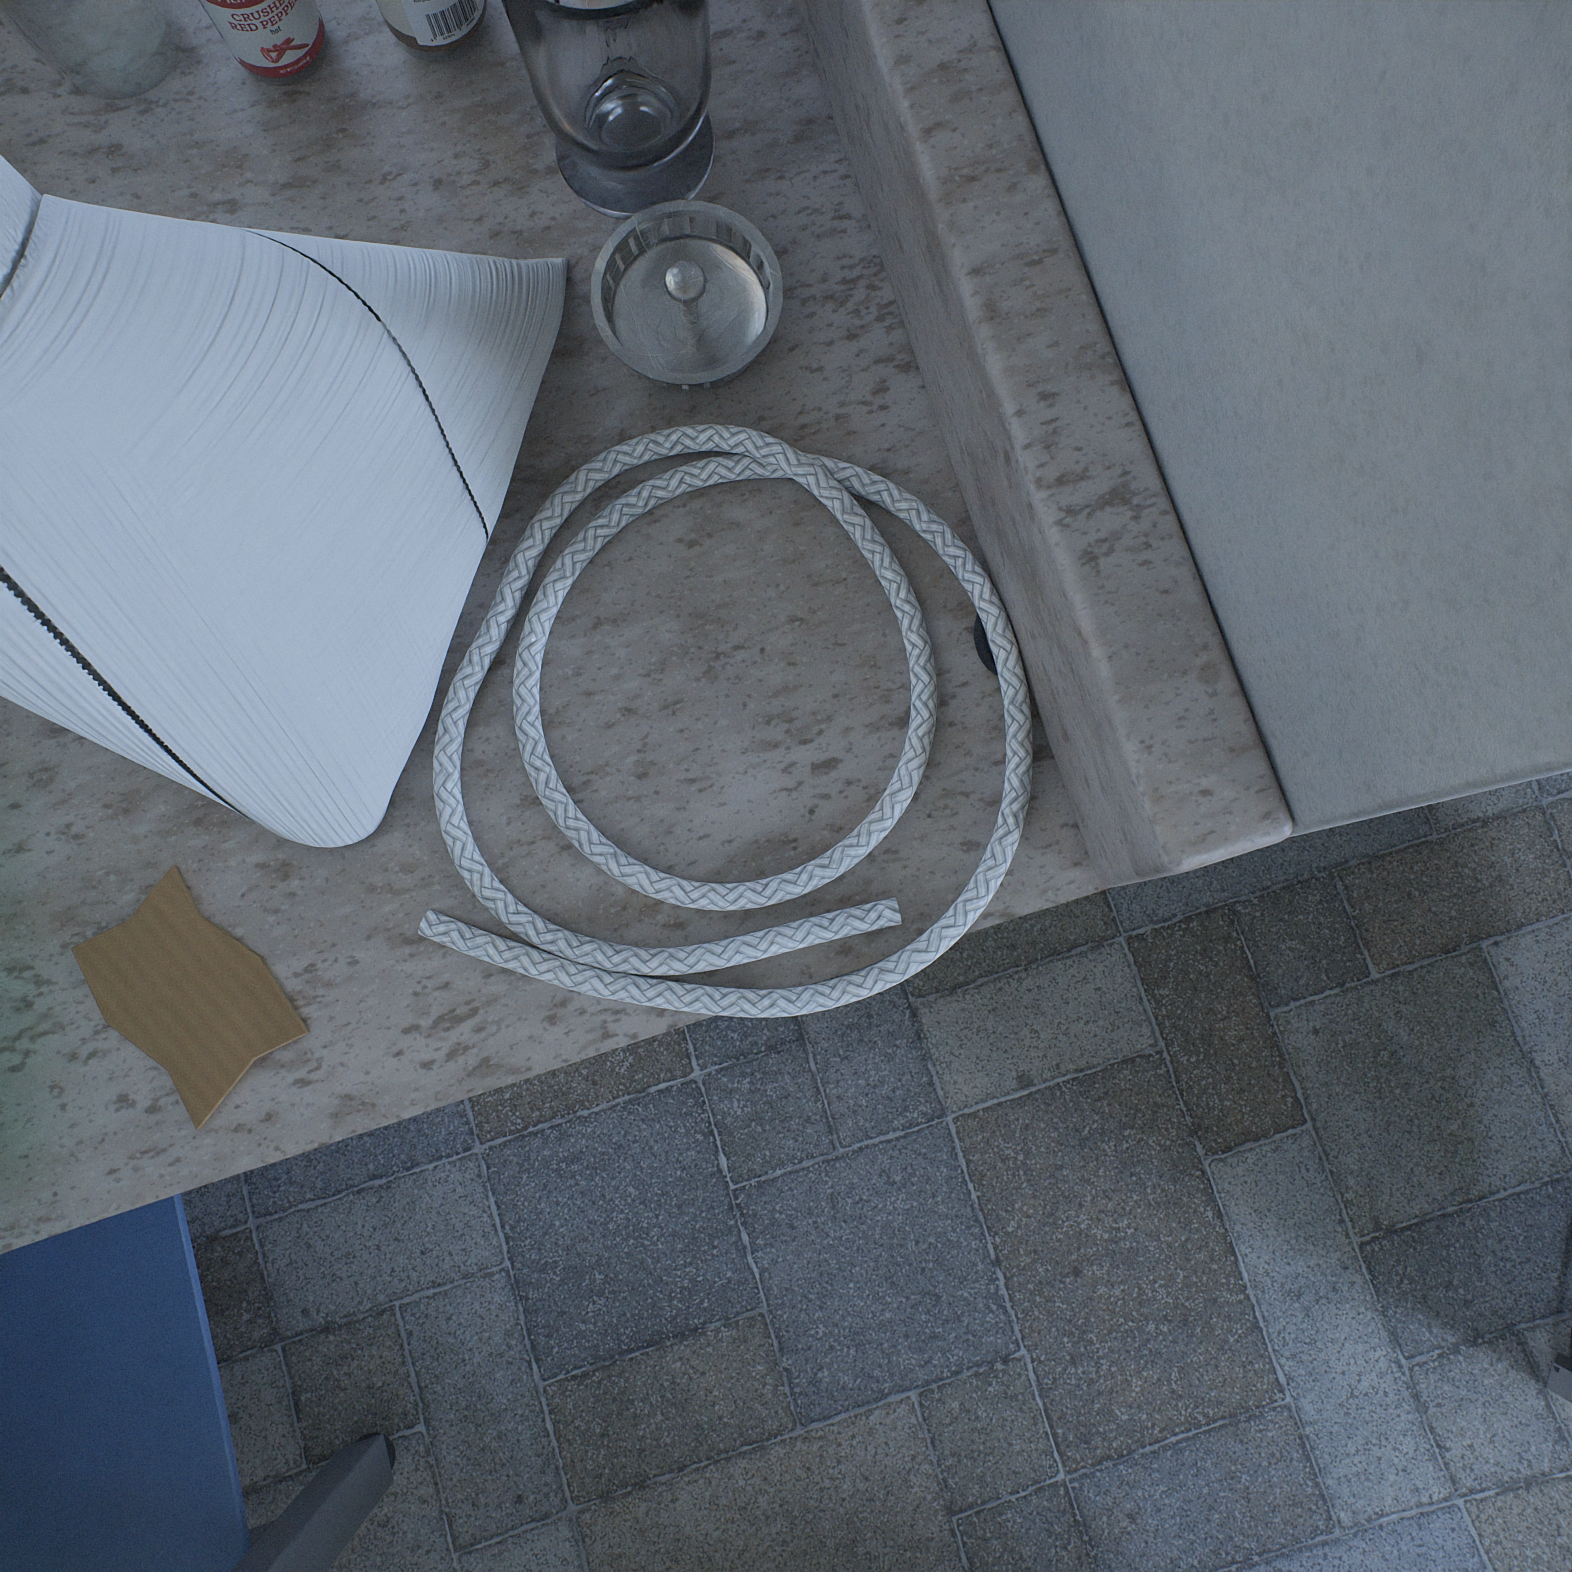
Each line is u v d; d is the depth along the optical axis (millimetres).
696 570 543
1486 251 262
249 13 534
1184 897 1430
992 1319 1359
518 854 523
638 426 553
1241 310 364
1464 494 291
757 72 580
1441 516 302
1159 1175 1382
